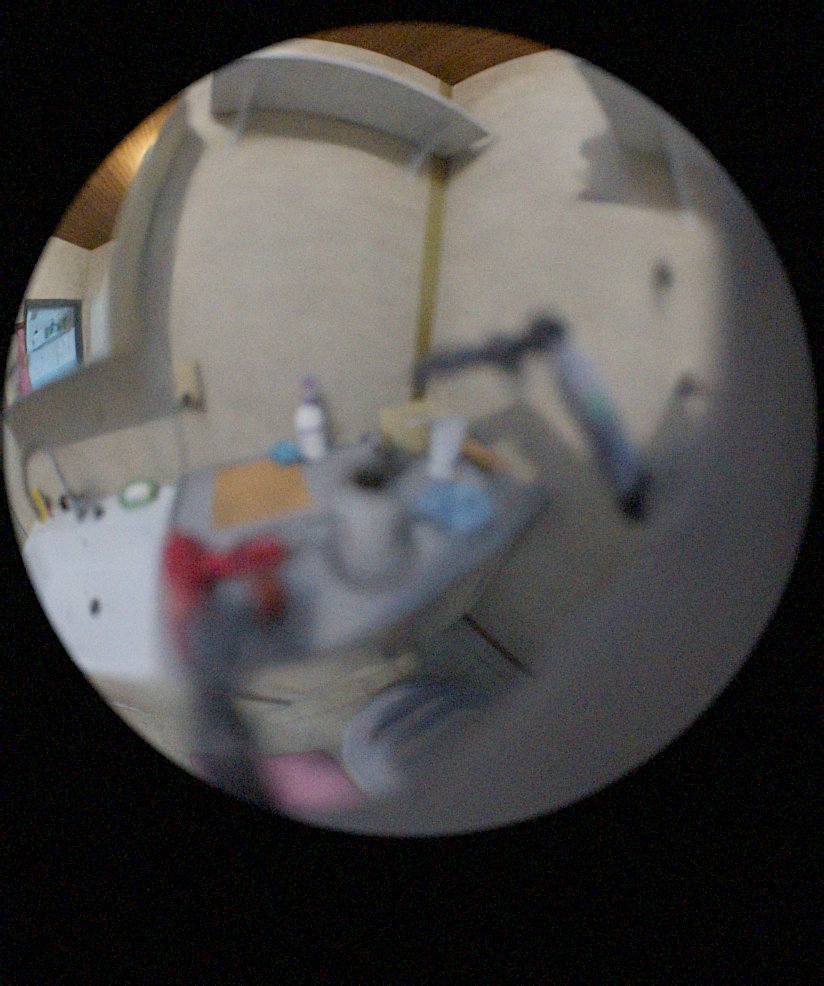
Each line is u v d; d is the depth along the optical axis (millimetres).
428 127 265
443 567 315
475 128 243
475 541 365
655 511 184
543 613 500
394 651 470
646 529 282
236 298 365
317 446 542
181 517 291
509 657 606
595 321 328
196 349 351
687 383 170
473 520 347
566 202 264
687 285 144
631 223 180
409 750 128
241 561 223
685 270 134
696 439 59
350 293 517
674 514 64
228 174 185
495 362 301
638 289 233
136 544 241
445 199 511
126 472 287
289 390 530
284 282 414
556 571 471
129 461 291
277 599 196
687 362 192
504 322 503
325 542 328
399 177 409
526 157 260
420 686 450
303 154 251
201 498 352
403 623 363
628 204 160
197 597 150
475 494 450
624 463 227
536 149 225
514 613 597
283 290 422
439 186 478
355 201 398
